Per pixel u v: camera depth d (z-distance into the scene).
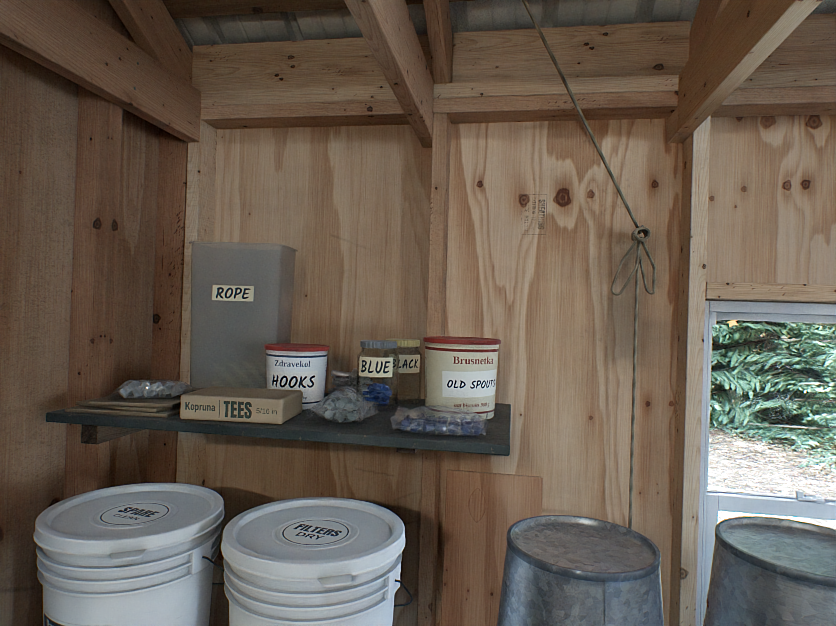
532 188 1.506
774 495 1.417
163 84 1.404
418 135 1.447
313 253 1.607
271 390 1.196
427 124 1.382
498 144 1.523
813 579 0.736
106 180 1.285
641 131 1.462
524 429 1.502
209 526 1.025
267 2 1.466
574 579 0.805
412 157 1.562
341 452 1.586
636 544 0.937
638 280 1.403
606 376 1.469
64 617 0.929
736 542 0.869
